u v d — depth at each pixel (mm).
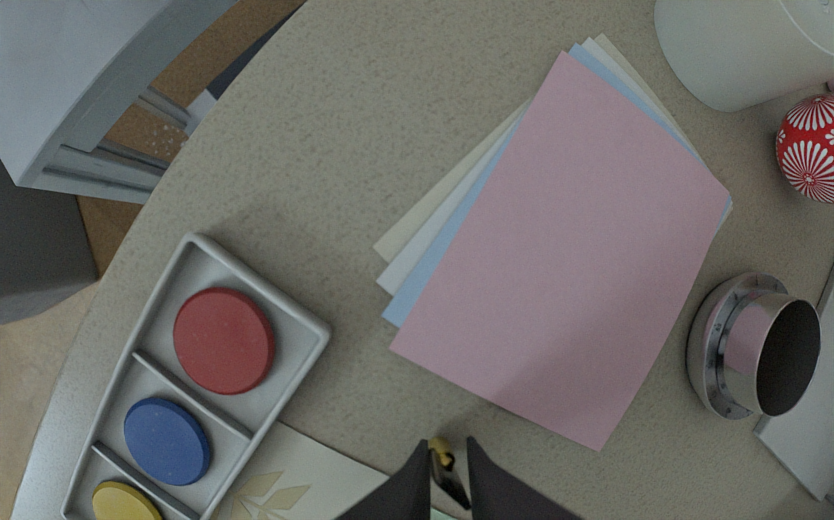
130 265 141
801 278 174
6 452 953
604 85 150
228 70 741
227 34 966
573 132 150
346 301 150
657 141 154
